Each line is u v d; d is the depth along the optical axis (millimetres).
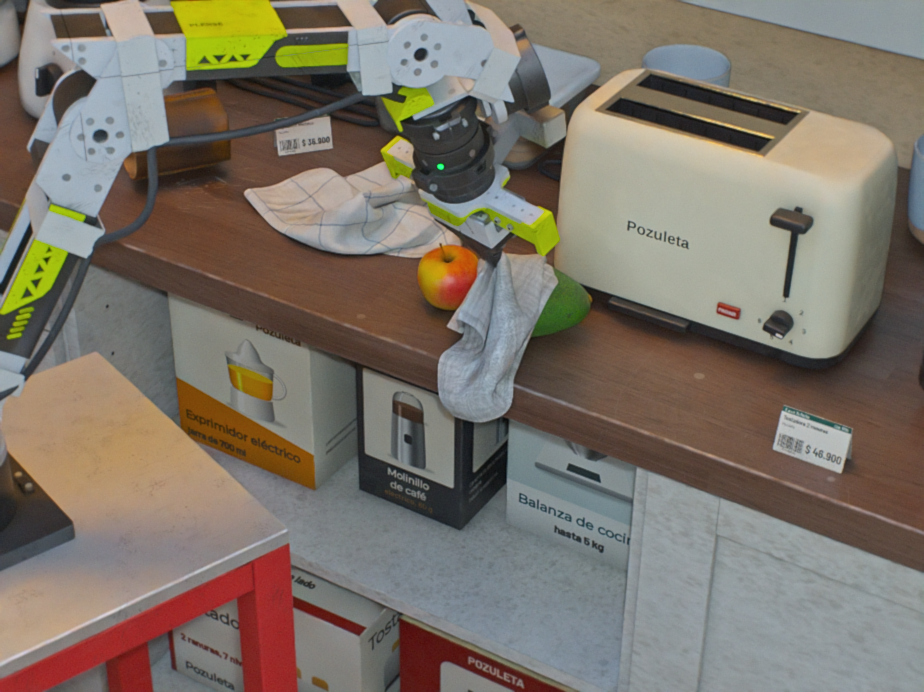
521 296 1535
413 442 1934
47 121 1315
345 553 1927
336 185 1778
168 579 1410
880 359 1563
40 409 1602
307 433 1977
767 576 1536
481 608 1856
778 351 1536
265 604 1489
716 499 1514
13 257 1373
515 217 1395
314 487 2016
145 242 1719
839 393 1518
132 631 1405
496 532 1960
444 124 1349
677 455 1460
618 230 1569
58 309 1918
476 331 1558
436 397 1880
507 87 1352
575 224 1592
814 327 1507
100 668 2206
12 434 1570
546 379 1530
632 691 1689
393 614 2091
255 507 1488
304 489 2020
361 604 2073
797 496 1412
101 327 1960
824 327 1506
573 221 1592
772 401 1507
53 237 1301
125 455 1546
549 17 2027
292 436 1993
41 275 1318
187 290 1698
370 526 1966
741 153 1481
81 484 1511
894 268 1694
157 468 1531
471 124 1379
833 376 1539
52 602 1386
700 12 1918
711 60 1879
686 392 1516
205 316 1975
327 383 1966
